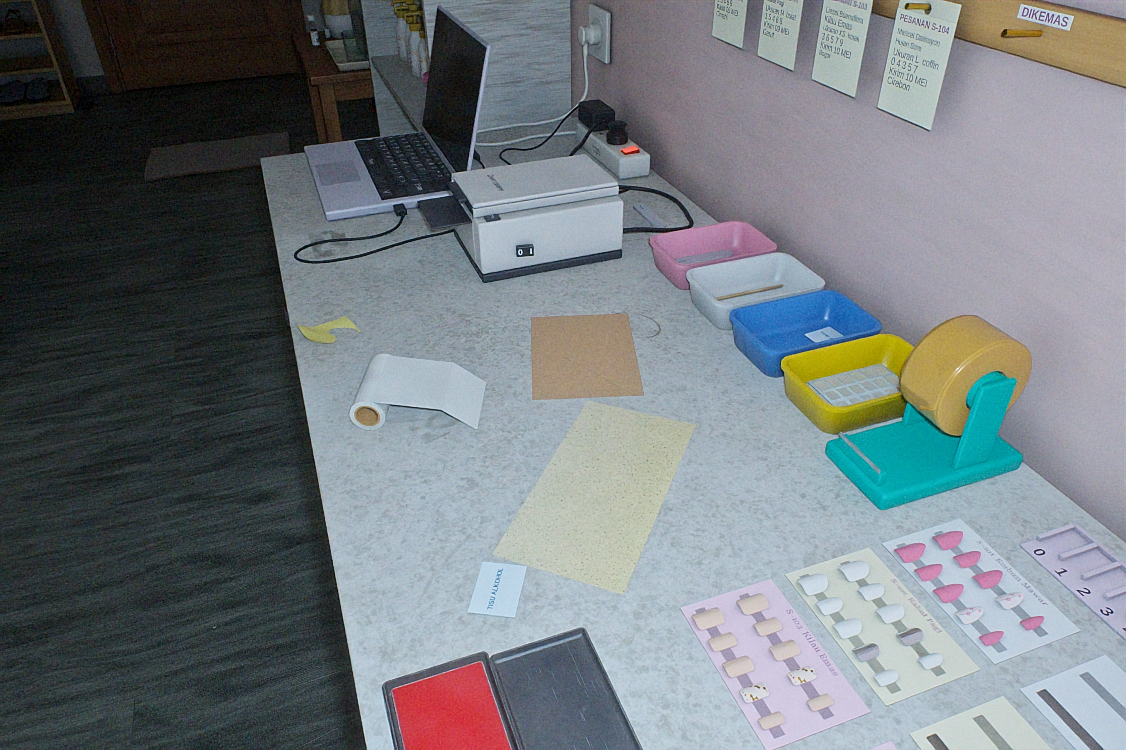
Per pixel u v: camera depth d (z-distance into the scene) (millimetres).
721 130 1127
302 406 2085
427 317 956
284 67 4670
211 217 3065
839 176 911
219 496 1815
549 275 1037
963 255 765
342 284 1025
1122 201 609
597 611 604
